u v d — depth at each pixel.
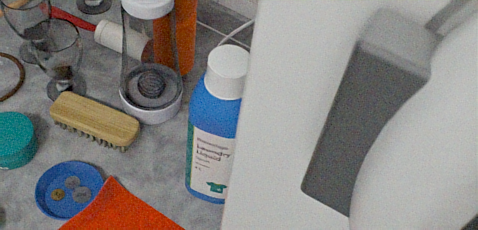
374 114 0.237
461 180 0.211
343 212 0.300
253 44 0.293
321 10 0.252
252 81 0.313
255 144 0.355
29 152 0.891
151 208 0.880
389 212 0.251
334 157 0.271
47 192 0.875
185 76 1.046
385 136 0.236
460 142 0.200
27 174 0.893
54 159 0.915
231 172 0.395
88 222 0.848
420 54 0.214
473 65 0.188
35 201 0.868
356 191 0.273
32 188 0.880
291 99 0.306
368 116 0.239
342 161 0.270
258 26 0.280
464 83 0.191
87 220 0.845
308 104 0.302
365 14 0.241
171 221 0.870
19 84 0.985
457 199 0.222
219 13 1.084
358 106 0.238
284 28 0.272
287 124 0.323
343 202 0.294
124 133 0.908
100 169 0.913
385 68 0.216
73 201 0.870
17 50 1.040
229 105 0.712
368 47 0.215
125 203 0.880
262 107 0.324
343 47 0.261
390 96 0.225
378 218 0.260
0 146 0.865
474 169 0.203
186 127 0.979
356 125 0.247
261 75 0.305
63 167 0.891
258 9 0.275
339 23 0.252
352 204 0.285
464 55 0.194
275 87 0.306
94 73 1.028
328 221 0.374
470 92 0.189
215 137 0.749
